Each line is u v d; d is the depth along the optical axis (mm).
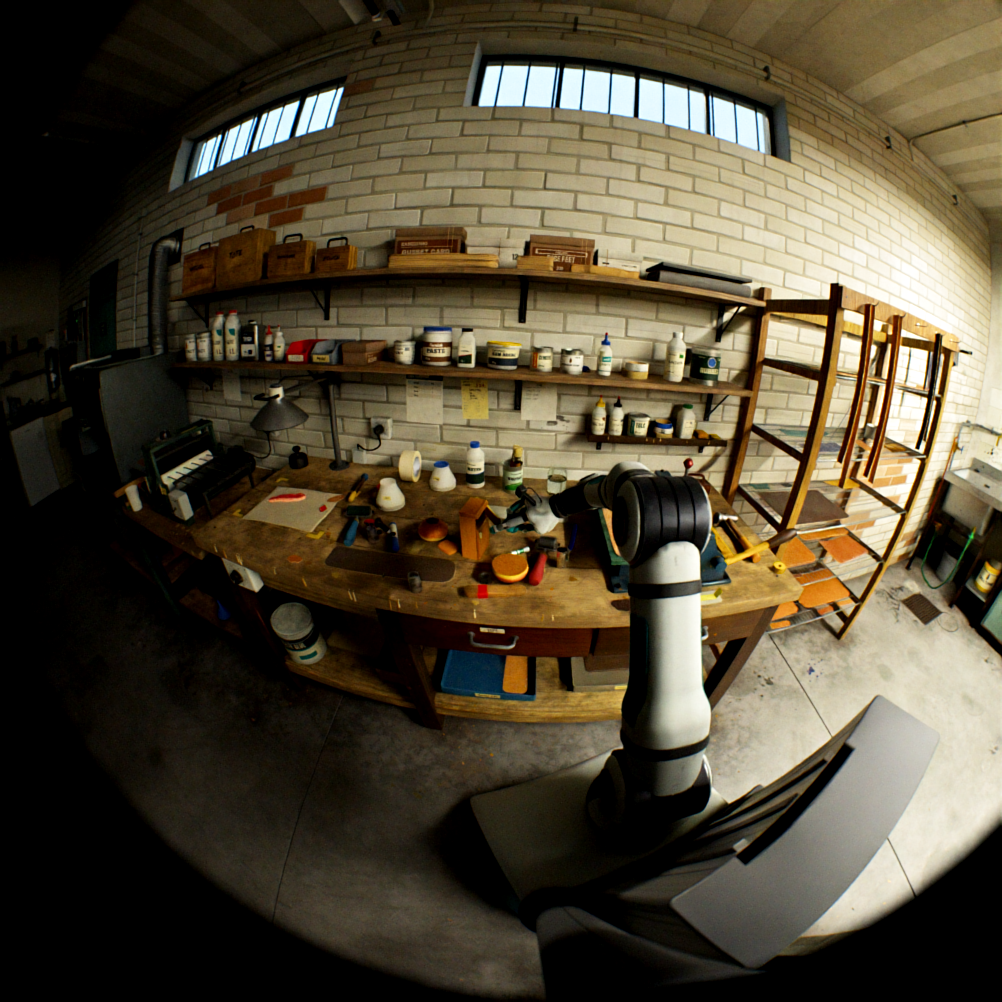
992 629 699
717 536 886
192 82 508
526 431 1332
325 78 912
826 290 1253
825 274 1234
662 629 296
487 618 680
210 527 666
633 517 344
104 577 590
